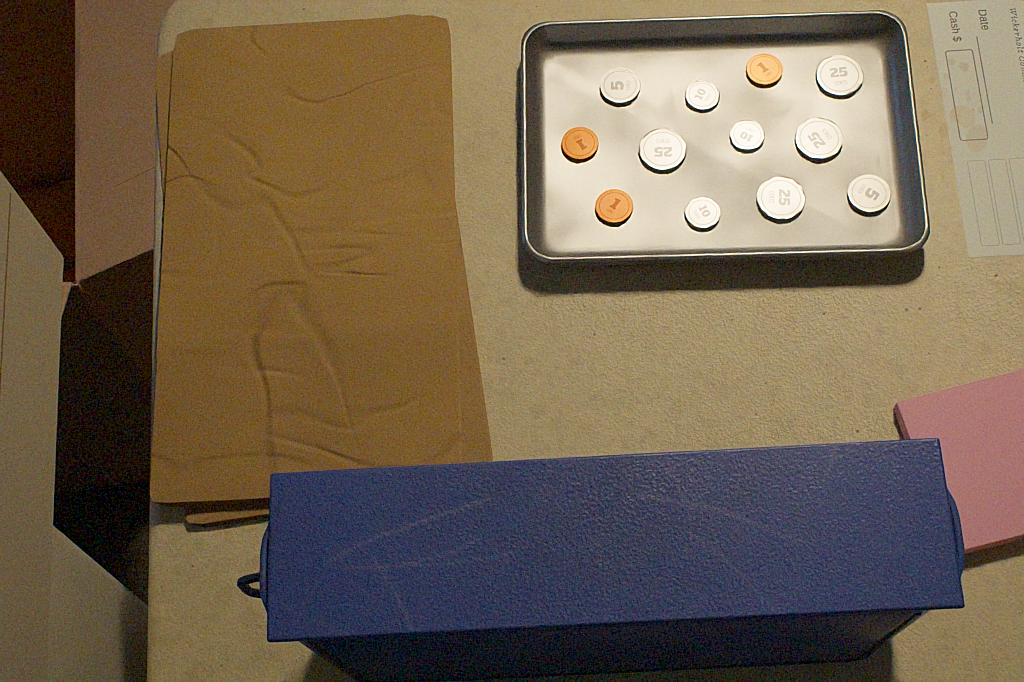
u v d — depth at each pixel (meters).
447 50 0.851
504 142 0.832
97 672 0.765
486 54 0.853
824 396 0.768
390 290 0.796
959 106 0.825
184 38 0.862
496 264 0.805
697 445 0.762
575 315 0.792
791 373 0.774
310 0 0.873
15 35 1.411
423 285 0.796
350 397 0.771
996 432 0.746
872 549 0.602
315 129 0.835
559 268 0.802
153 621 0.744
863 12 0.829
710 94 0.830
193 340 0.787
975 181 0.808
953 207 0.803
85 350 1.244
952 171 0.811
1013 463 0.740
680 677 0.720
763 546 0.605
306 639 0.602
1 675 0.508
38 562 0.554
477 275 0.803
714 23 0.835
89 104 1.194
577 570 0.605
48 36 1.417
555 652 0.653
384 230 0.810
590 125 0.830
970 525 0.729
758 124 0.822
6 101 1.506
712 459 0.619
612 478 0.619
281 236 0.811
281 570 0.612
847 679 0.716
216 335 0.788
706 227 0.801
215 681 0.731
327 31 0.859
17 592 0.530
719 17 0.833
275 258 0.806
